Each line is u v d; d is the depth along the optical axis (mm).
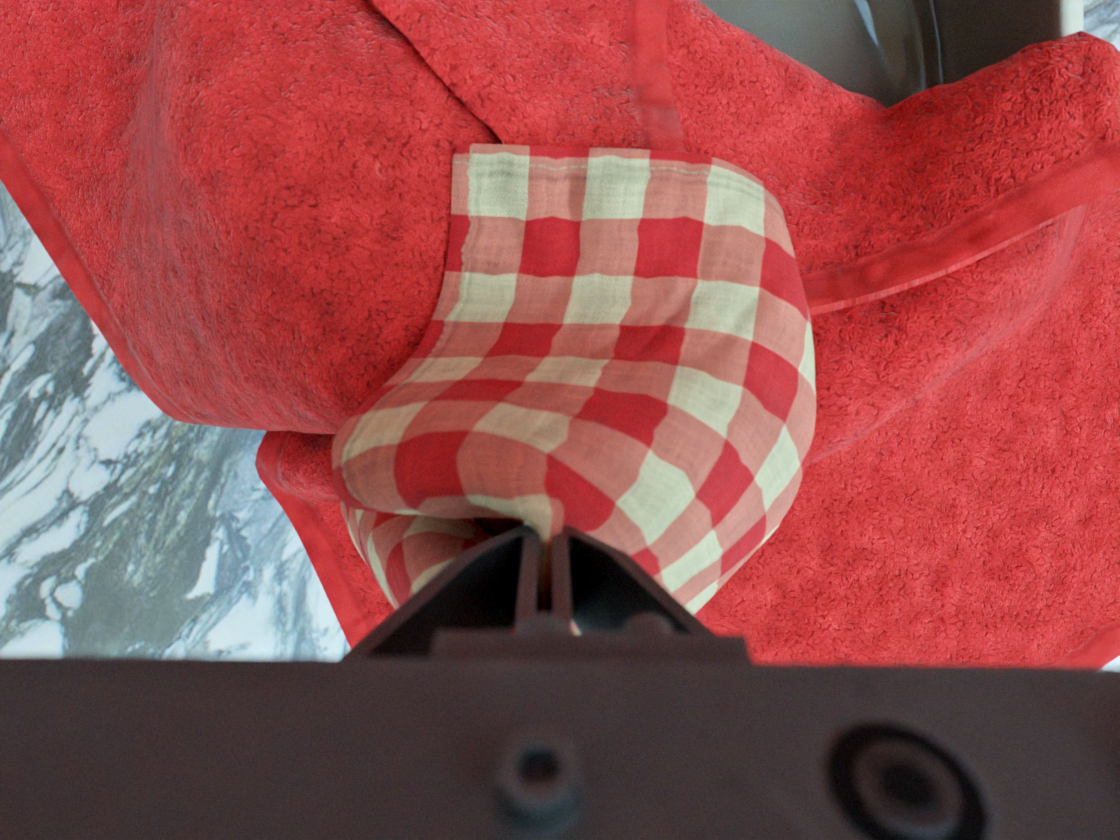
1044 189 185
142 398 268
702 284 175
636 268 181
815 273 206
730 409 155
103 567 273
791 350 172
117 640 275
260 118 184
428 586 96
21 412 269
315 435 251
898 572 266
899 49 244
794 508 265
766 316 172
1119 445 263
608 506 124
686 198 180
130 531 272
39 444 270
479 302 189
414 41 183
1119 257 253
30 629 275
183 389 245
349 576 268
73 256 260
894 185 206
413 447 128
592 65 198
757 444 159
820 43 249
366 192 189
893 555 266
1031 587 266
